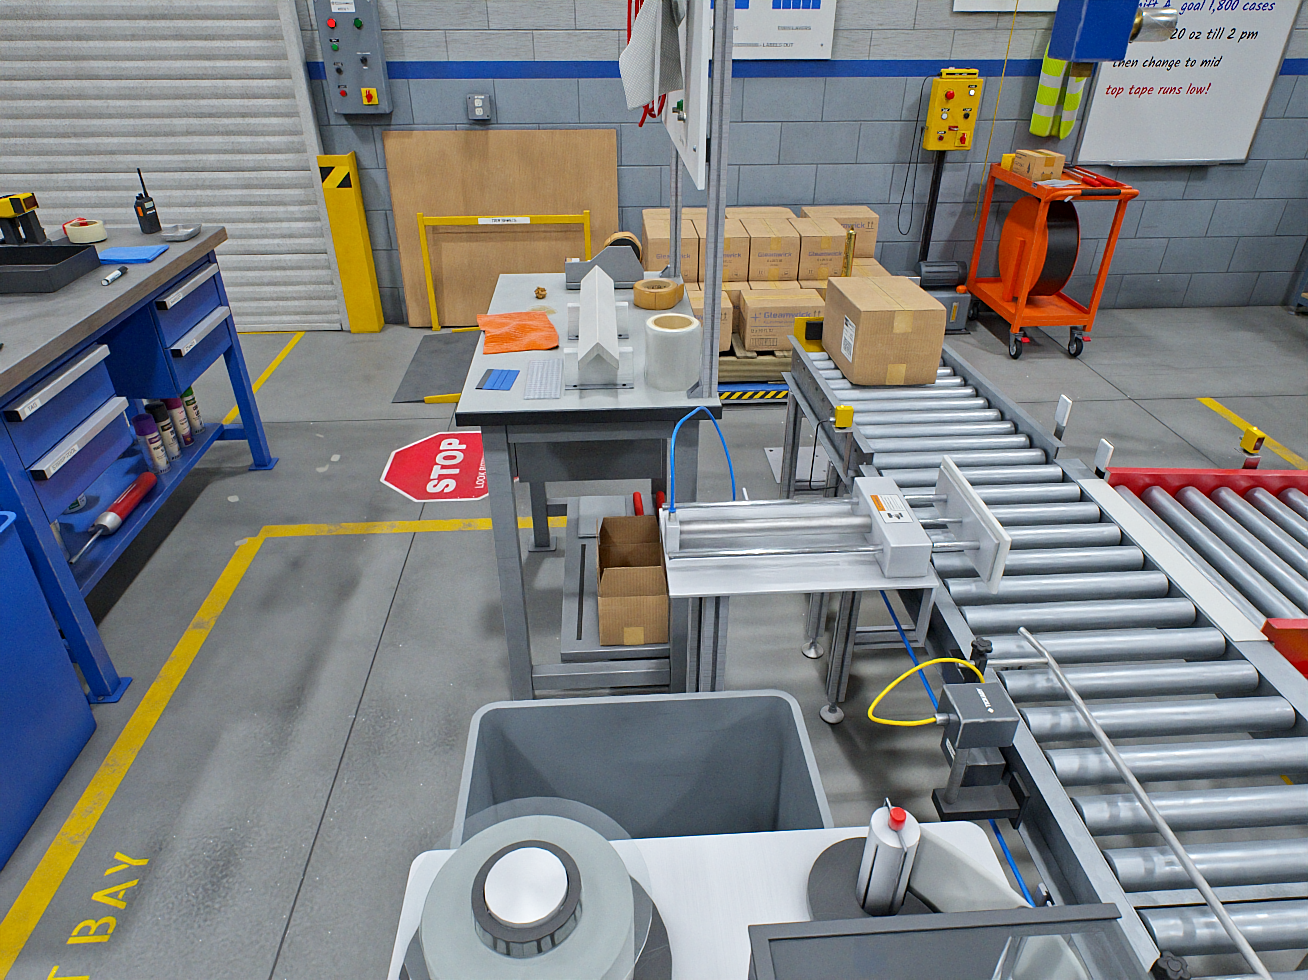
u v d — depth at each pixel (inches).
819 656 90.80
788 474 100.19
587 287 74.48
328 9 145.85
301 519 114.33
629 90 60.94
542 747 53.77
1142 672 48.92
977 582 56.28
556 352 72.90
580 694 86.17
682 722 53.46
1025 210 162.75
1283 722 46.48
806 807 48.32
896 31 157.20
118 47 148.93
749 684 87.44
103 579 102.72
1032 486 67.08
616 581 76.75
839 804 74.63
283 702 85.14
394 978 32.60
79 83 151.27
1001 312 165.36
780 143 166.29
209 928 64.73
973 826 38.54
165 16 147.03
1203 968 62.20
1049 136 168.89
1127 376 156.72
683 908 35.09
